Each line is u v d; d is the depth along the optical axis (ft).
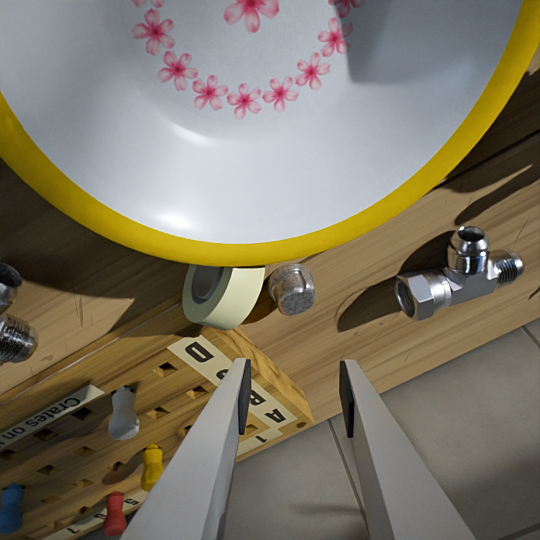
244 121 0.734
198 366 0.979
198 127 0.722
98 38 0.601
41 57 0.541
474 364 1.381
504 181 0.965
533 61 0.796
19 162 0.560
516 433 1.220
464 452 1.252
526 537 1.083
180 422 1.108
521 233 1.085
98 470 1.171
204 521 0.337
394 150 0.718
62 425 1.014
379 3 0.660
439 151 0.694
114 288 0.927
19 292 0.812
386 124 0.717
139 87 0.663
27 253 0.829
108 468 1.176
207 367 0.988
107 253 0.867
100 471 1.177
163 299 0.975
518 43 0.602
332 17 0.660
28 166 0.565
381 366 1.334
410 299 1.107
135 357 0.919
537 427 1.206
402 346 1.290
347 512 1.302
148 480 1.073
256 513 1.424
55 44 0.552
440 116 0.680
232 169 0.741
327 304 1.101
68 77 0.578
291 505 1.388
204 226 0.712
